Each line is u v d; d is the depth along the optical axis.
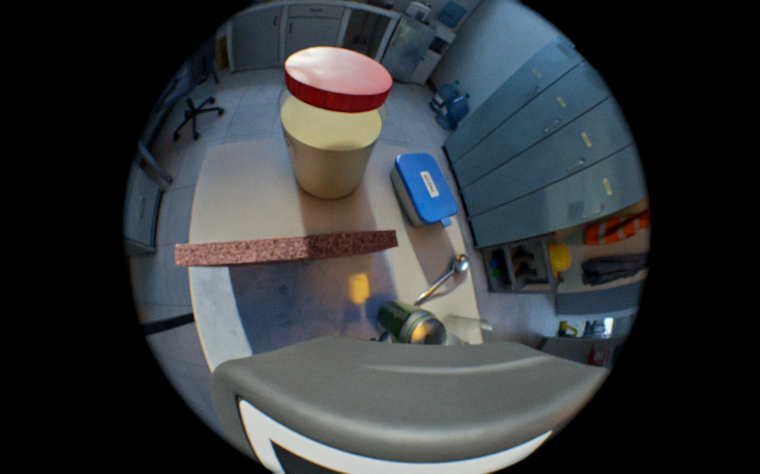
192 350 0.424
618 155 0.269
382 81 0.132
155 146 0.431
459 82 1.427
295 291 0.224
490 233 1.220
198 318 0.145
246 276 0.199
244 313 0.184
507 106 0.865
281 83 1.075
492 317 1.327
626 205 0.284
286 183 0.260
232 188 0.218
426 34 1.067
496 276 1.368
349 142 0.174
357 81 0.118
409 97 1.710
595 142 0.398
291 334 0.204
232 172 0.222
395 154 0.376
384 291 0.279
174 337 0.371
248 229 0.218
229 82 0.848
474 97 1.447
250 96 0.927
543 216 0.814
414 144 1.470
